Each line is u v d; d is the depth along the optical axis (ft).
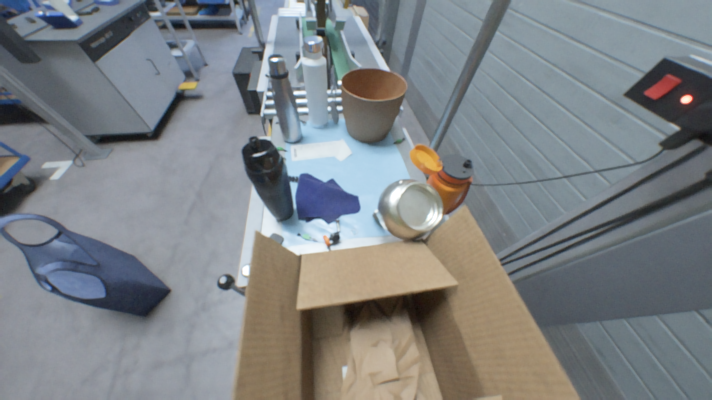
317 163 2.261
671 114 0.878
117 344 3.471
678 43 2.080
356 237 1.772
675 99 0.865
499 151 4.264
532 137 3.582
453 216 1.028
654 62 2.236
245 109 7.540
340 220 1.819
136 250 4.399
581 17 2.795
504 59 3.962
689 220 2.113
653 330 2.423
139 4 5.934
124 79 5.340
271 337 0.763
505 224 4.279
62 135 6.366
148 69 6.157
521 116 3.739
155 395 3.134
